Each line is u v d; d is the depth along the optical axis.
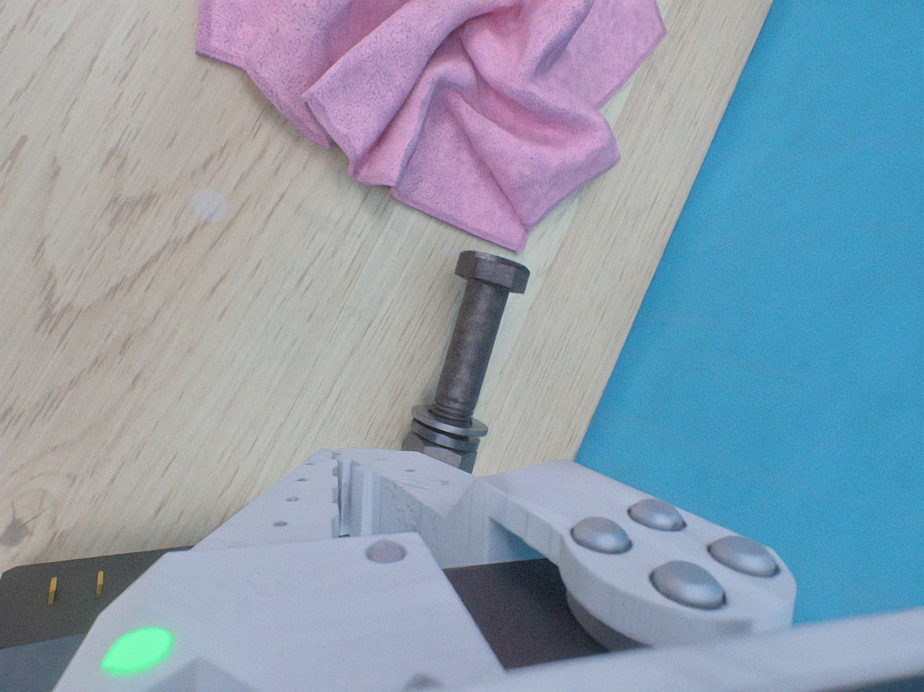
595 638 0.050
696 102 0.333
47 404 0.175
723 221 0.328
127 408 0.187
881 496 0.215
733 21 0.341
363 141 0.201
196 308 0.195
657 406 0.307
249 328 0.206
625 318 0.327
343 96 0.193
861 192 0.272
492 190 0.256
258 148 0.198
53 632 0.150
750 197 0.320
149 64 0.176
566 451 0.315
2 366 0.167
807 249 0.280
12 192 0.163
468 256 0.229
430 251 0.245
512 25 0.246
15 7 0.157
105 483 0.187
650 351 0.327
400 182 0.225
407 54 0.198
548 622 0.053
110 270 0.179
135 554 0.194
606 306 0.316
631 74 0.295
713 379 0.288
